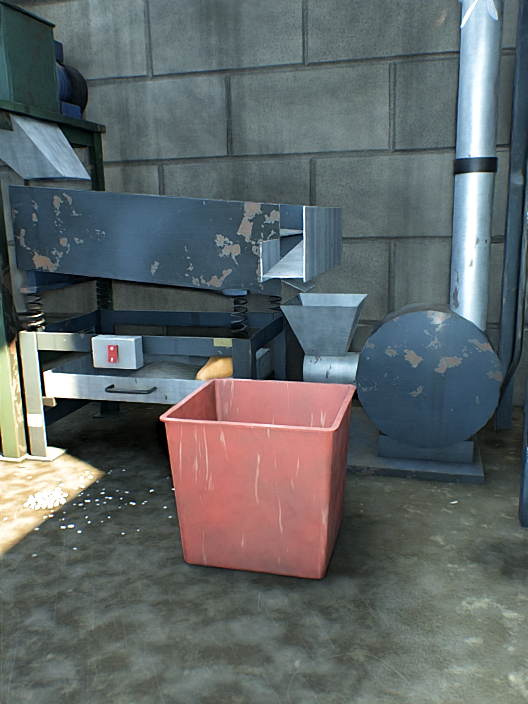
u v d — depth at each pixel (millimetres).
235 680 765
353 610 895
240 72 1788
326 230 1316
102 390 1406
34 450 1478
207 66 1801
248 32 1755
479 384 1304
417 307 1364
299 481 930
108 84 1889
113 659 805
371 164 1747
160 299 1986
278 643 829
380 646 820
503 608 893
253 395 1169
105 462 1452
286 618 880
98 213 1337
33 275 1409
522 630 846
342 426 1014
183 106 1842
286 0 1714
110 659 805
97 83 1897
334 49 1709
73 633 857
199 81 1816
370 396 1366
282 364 1659
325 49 1715
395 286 1800
